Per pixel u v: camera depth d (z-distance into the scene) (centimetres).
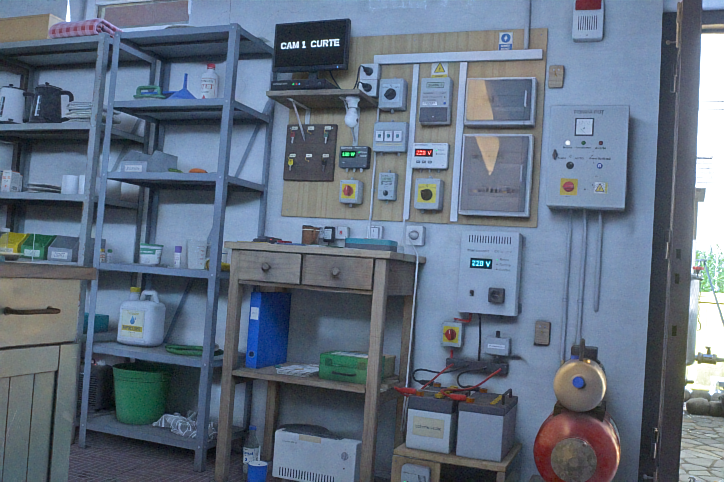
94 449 323.7
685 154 263.7
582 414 246.9
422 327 313.8
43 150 396.6
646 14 289.8
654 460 298.3
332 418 325.6
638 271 284.4
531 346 297.0
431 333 312.3
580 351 243.4
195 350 337.1
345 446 283.4
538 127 301.0
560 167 282.9
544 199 299.3
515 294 291.2
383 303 271.1
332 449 285.2
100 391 351.5
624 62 291.7
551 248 296.9
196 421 326.0
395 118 323.6
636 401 281.3
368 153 323.5
